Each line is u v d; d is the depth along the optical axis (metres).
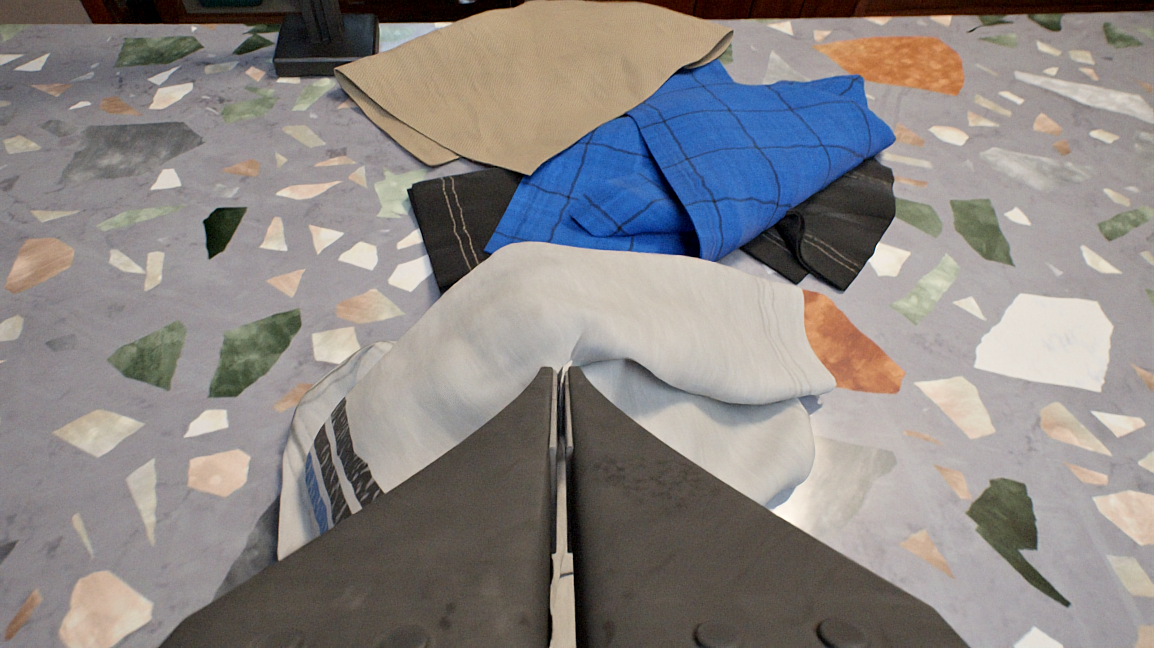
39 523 0.204
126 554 0.200
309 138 0.343
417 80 0.374
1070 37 0.484
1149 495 0.238
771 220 0.300
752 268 0.301
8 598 0.190
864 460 0.239
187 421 0.230
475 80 0.382
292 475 0.214
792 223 0.306
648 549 0.075
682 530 0.080
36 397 0.233
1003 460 0.243
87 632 0.185
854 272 0.301
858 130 0.341
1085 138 0.394
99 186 0.307
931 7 1.067
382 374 0.202
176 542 0.203
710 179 0.293
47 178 0.308
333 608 0.064
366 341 0.259
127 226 0.291
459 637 0.060
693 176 0.298
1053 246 0.326
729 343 0.225
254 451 0.225
